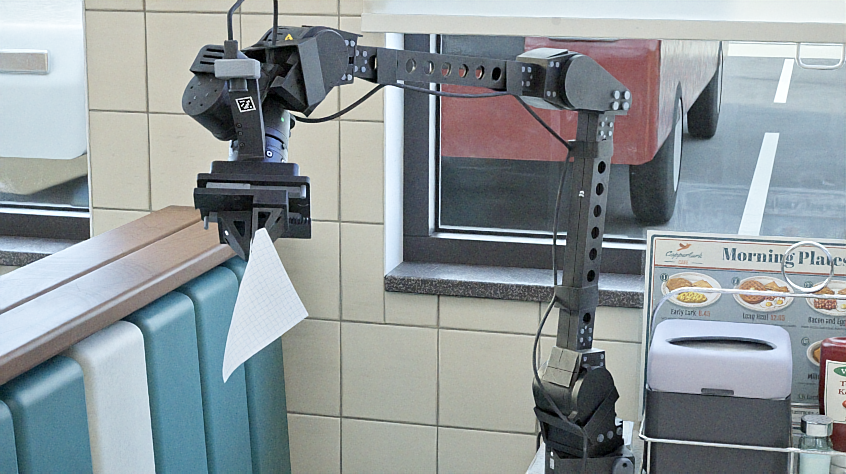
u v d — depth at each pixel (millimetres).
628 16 2090
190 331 1953
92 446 1706
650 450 1891
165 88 2310
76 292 1747
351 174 2261
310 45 1455
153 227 2128
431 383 2292
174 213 2233
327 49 1473
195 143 2315
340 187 2271
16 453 1550
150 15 2294
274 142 1449
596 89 1775
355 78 2231
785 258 1968
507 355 2253
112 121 2343
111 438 1735
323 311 2314
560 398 1858
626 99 1818
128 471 1777
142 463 1814
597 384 1860
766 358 1844
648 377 1890
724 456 1870
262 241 1395
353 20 2214
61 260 1914
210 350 2017
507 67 1697
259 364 2192
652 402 1879
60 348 1596
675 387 1867
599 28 2099
